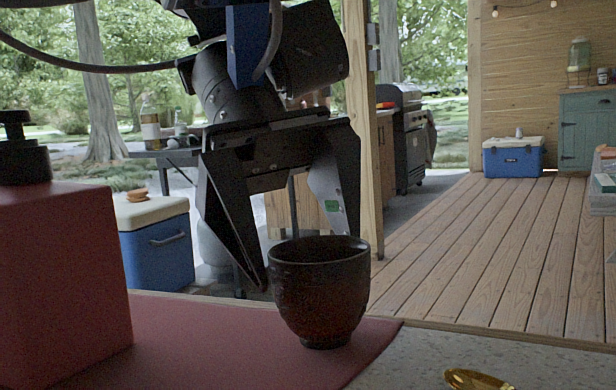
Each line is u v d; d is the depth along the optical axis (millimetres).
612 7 5829
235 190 386
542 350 372
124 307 419
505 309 2678
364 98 3359
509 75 6347
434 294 2926
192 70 471
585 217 4242
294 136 420
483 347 381
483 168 6683
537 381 336
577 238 3829
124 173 8464
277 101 445
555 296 2795
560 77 6139
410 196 5588
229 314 472
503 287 2956
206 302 509
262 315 463
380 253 3588
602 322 2485
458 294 2904
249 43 417
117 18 24949
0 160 376
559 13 6026
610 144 5655
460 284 3045
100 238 399
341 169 419
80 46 11465
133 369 392
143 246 2285
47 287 370
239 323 452
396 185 5599
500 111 6466
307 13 468
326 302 367
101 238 400
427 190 5831
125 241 2241
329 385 345
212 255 3136
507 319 2567
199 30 438
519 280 3043
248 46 418
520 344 382
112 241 407
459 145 9465
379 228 3571
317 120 425
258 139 405
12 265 353
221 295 3178
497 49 6346
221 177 381
